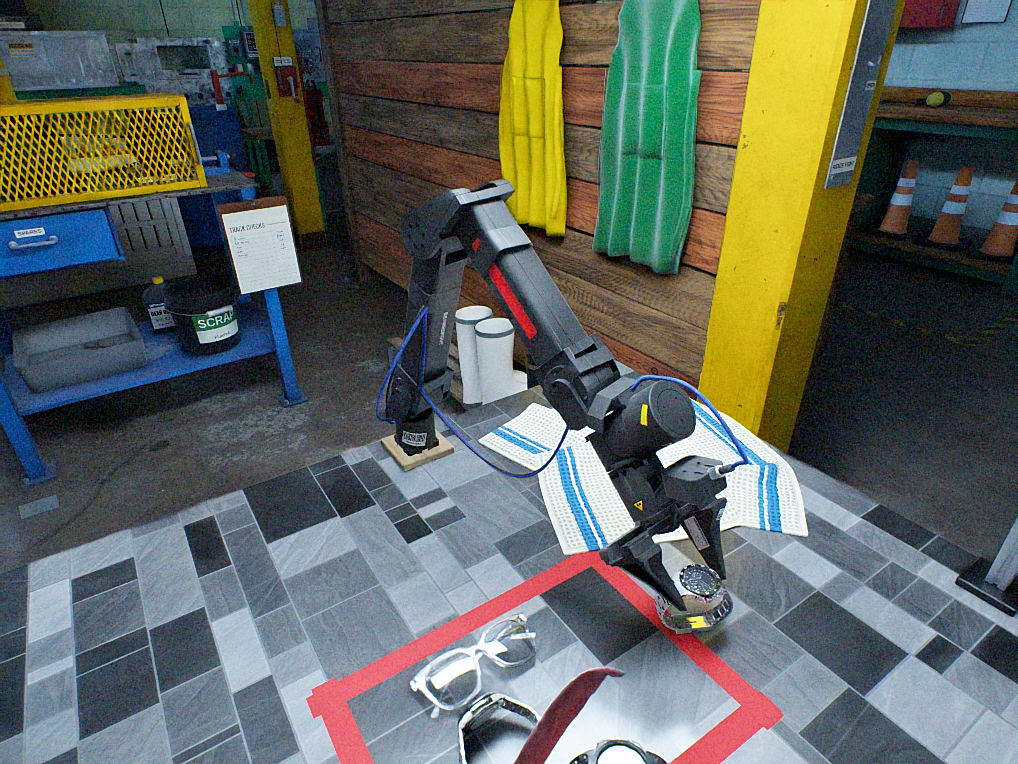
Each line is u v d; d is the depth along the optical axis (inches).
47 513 75.23
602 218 68.87
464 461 36.98
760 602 27.43
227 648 25.76
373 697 23.73
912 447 84.46
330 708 23.35
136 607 27.72
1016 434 86.80
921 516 72.36
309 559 30.14
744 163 50.89
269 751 21.98
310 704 23.51
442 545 30.84
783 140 47.57
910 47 150.80
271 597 28.10
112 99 70.61
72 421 93.70
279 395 99.67
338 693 23.88
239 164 168.00
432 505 33.51
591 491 34.16
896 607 27.07
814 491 34.05
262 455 85.17
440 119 94.62
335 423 92.06
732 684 23.96
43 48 189.24
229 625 26.78
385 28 100.59
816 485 34.50
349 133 125.96
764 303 53.21
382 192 120.87
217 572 29.49
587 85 66.99
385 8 98.67
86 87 198.64
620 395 24.24
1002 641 25.48
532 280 25.73
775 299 52.21
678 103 56.02
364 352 113.06
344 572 29.36
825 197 48.68
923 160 155.54
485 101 83.49
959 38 142.37
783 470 35.30
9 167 71.62
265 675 24.63
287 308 132.51
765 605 27.28
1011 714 22.75
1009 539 26.38
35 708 23.55
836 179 48.25
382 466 36.67
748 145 50.12
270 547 30.90
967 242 145.33
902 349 110.74
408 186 110.57
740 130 50.69
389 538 31.33
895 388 98.59
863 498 33.47
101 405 97.76
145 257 145.34
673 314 66.35
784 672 24.39
